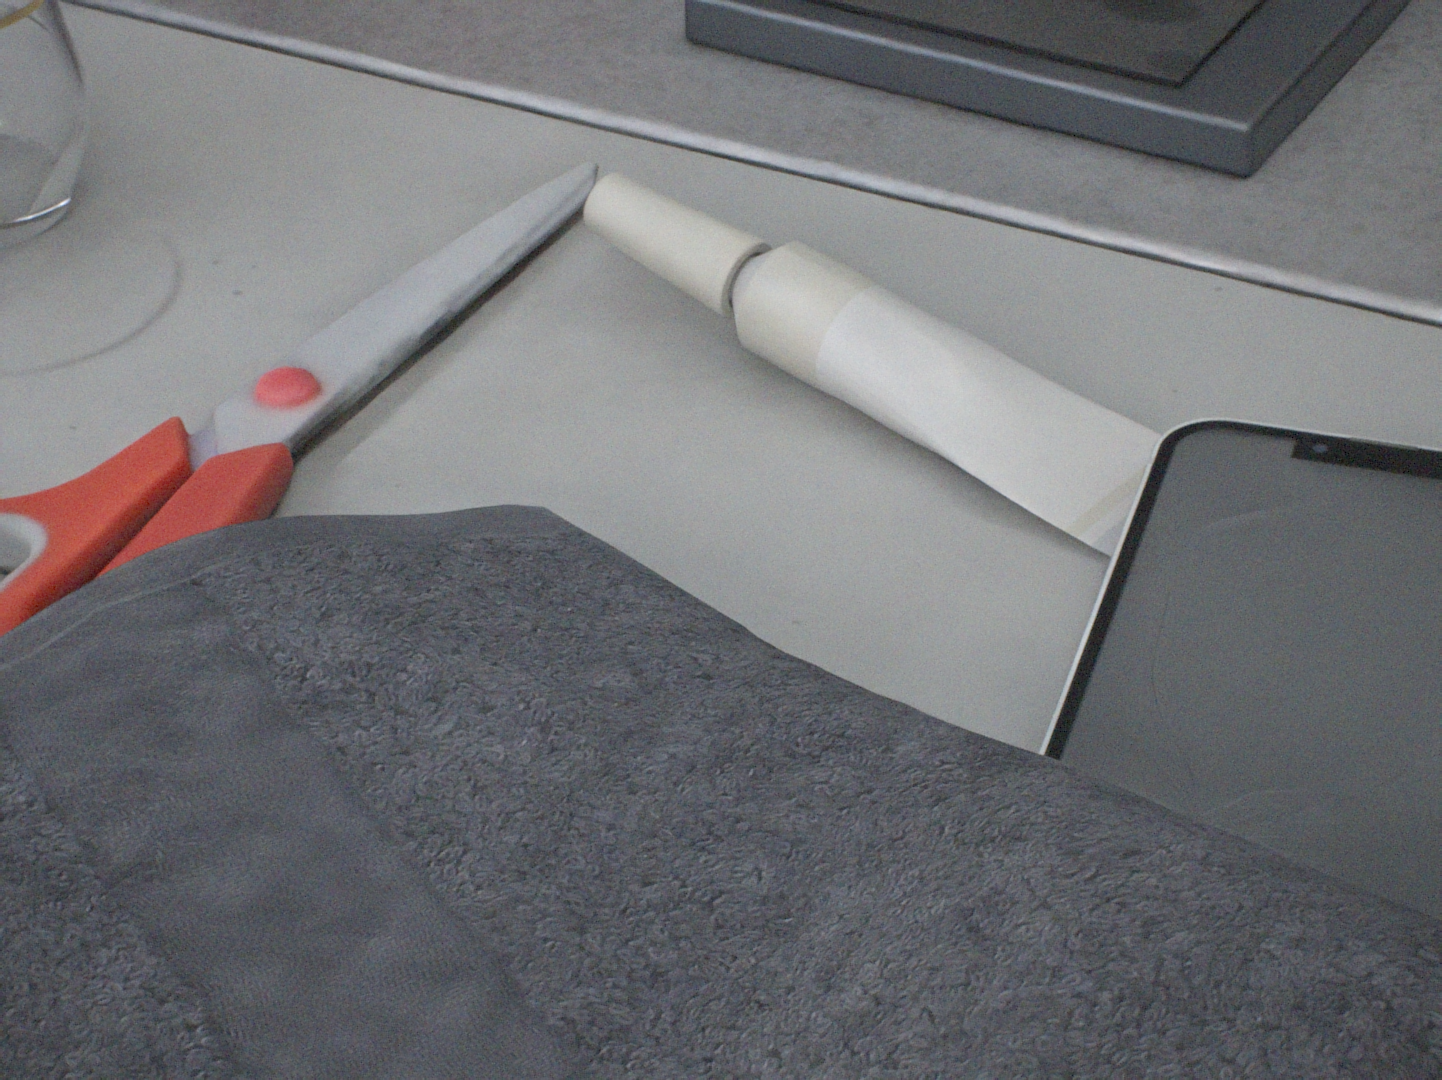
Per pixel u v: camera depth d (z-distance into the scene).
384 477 0.613
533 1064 0.447
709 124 0.712
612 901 0.472
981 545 0.592
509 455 0.618
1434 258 0.663
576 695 0.512
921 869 0.462
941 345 0.613
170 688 0.511
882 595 0.582
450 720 0.504
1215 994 0.422
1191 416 0.622
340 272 0.669
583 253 0.672
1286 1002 0.417
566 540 0.561
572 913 0.470
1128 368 0.635
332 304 0.660
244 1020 0.454
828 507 0.602
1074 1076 0.419
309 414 0.614
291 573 0.534
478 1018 0.454
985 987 0.436
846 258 0.668
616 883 0.475
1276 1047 0.411
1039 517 0.598
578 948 0.465
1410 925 0.430
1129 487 0.599
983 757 0.486
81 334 0.653
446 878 0.477
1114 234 0.674
